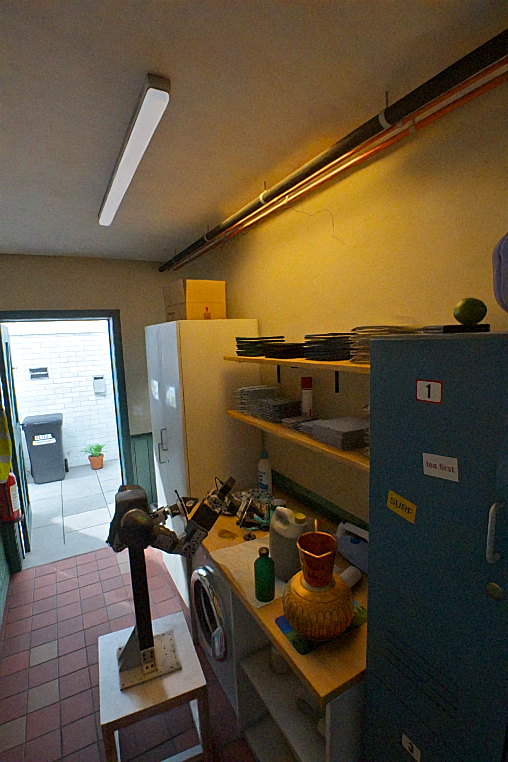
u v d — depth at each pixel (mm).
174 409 2153
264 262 2147
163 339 2223
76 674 1945
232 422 2197
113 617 2376
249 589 1342
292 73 934
